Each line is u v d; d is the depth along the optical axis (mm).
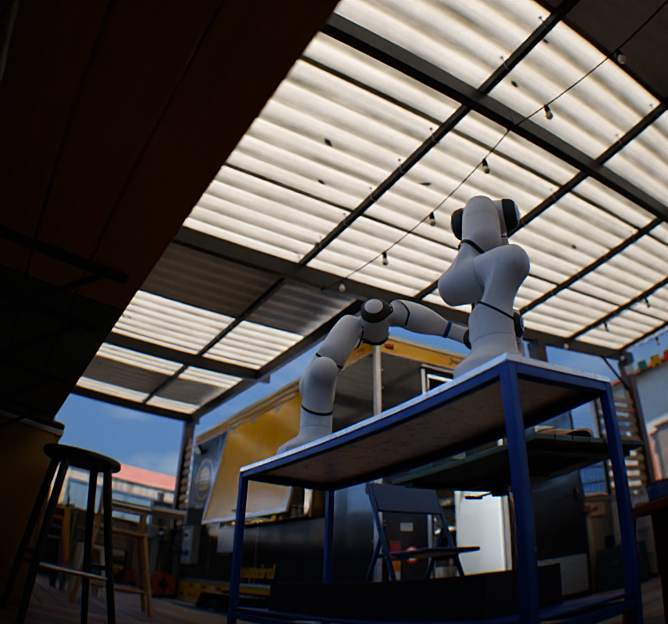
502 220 1598
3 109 838
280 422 4943
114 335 5460
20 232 1090
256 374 6028
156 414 7256
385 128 3439
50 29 725
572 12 2758
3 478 1960
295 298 4946
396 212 4016
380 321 2000
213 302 5042
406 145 3539
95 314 1332
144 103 819
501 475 1722
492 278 1291
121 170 929
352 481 1718
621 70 3001
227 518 4641
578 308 5291
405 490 2194
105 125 855
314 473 1678
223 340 5714
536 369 979
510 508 3777
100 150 896
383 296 4621
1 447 2045
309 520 3895
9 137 885
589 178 3720
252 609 1311
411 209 4012
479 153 3595
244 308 5143
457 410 1165
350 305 4870
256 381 6016
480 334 1224
